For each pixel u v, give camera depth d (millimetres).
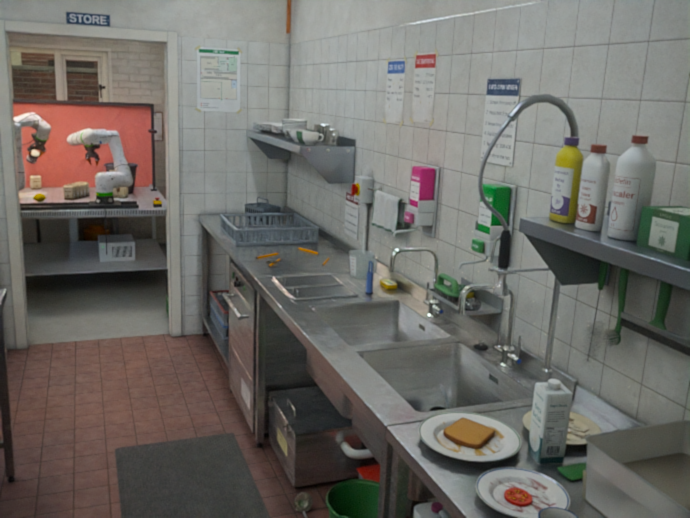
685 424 1670
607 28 1940
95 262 6105
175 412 3874
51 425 3666
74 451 3420
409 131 3140
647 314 1847
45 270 5778
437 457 1745
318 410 3326
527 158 2316
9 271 4551
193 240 4934
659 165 1786
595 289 2033
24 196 6135
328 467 3194
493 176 2513
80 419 3745
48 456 3364
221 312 4597
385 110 3375
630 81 1868
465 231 2715
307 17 4455
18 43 6960
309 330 2640
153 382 4250
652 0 1784
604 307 2000
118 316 5419
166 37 4538
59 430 3618
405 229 3225
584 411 2043
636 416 1901
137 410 3877
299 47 4644
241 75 4780
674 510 1330
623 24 1882
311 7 4370
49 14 4282
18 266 4551
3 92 4282
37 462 3307
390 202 3210
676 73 1723
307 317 2790
